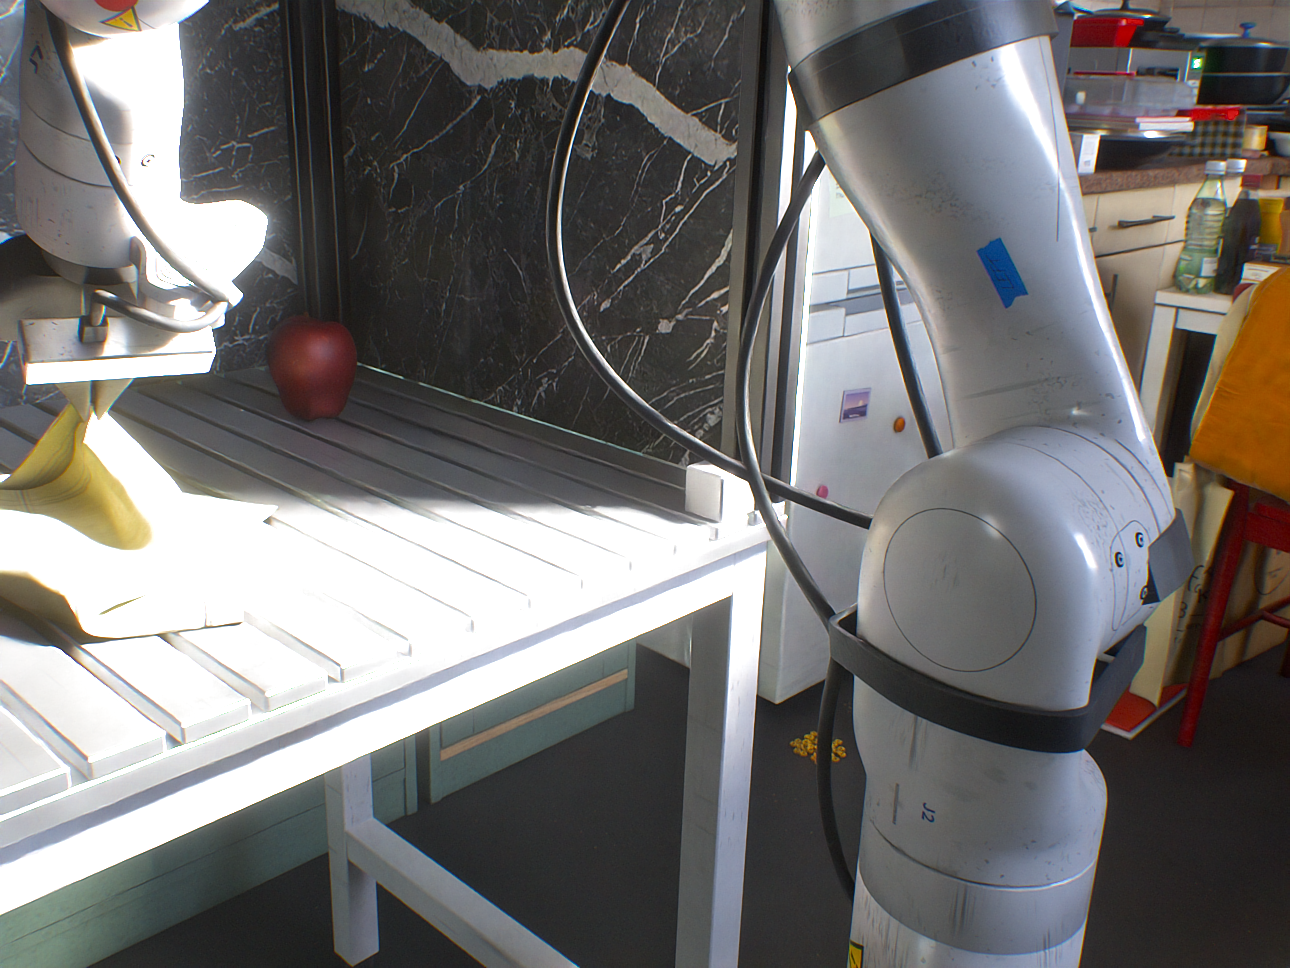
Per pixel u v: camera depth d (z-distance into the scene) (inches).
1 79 40.71
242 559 30.86
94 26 19.77
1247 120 134.93
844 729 84.50
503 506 35.48
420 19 43.75
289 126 48.26
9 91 40.96
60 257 24.20
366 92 46.90
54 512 29.97
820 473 80.86
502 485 37.23
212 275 24.50
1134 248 111.60
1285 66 145.08
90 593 26.88
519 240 42.69
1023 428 18.12
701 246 37.02
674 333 38.57
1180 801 77.63
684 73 36.02
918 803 17.98
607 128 38.64
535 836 71.68
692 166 36.58
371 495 36.00
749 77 32.56
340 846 57.99
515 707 77.33
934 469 16.79
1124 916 66.81
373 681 26.67
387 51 45.46
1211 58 135.44
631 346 40.03
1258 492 89.25
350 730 27.06
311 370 41.51
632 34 37.08
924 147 16.72
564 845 70.95
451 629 27.98
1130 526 16.68
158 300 23.62
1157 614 81.85
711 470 34.78
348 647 26.73
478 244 44.29
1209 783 79.75
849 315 78.82
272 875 67.25
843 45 16.49
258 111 47.41
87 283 25.27
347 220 49.67
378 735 27.69
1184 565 17.49
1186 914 67.19
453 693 29.09
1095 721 16.62
